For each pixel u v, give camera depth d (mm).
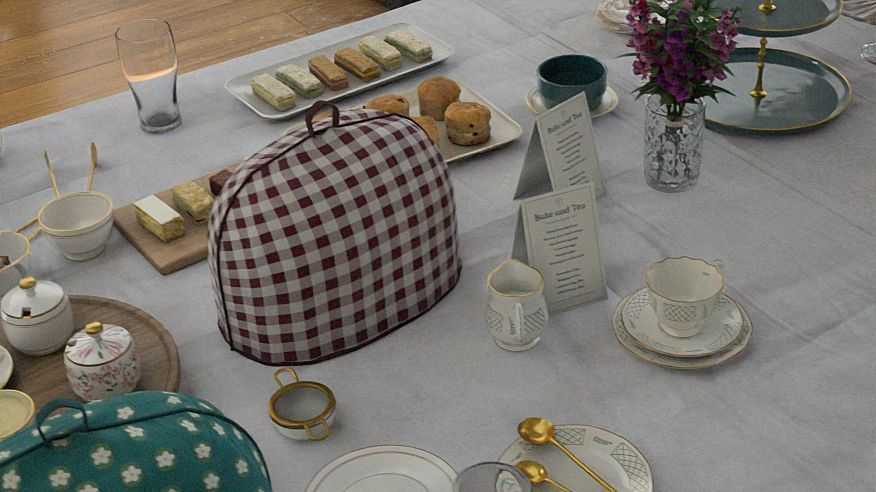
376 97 2032
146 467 1058
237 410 1434
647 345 1451
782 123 1878
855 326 1500
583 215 1527
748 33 1799
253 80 2034
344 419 1412
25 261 1603
